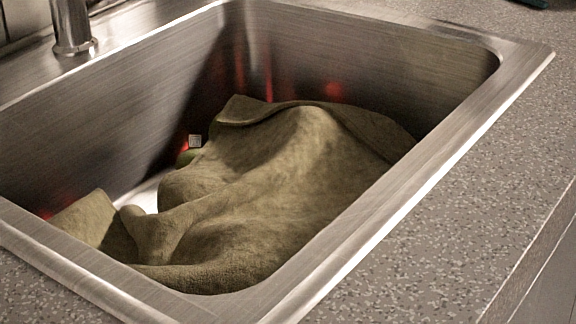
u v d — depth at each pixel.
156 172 0.898
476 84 0.788
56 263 0.485
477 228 0.500
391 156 0.814
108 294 0.457
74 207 0.703
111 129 0.825
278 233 0.658
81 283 0.467
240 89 0.980
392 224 0.508
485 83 0.685
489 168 0.564
